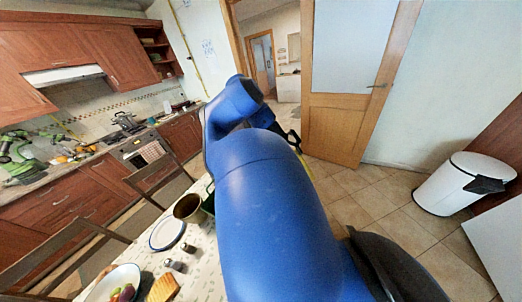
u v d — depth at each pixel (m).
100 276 0.508
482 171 0.765
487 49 0.763
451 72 0.904
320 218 0.090
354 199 1.356
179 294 0.453
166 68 2.229
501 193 0.811
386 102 1.226
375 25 0.866
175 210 0.608
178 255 0.564
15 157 1.149
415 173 1.461
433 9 0.776
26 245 1.015
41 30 1.027
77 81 1.352
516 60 0.729
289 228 0.076
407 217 1.120
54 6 1.184
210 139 0.235
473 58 0.814
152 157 1.786
